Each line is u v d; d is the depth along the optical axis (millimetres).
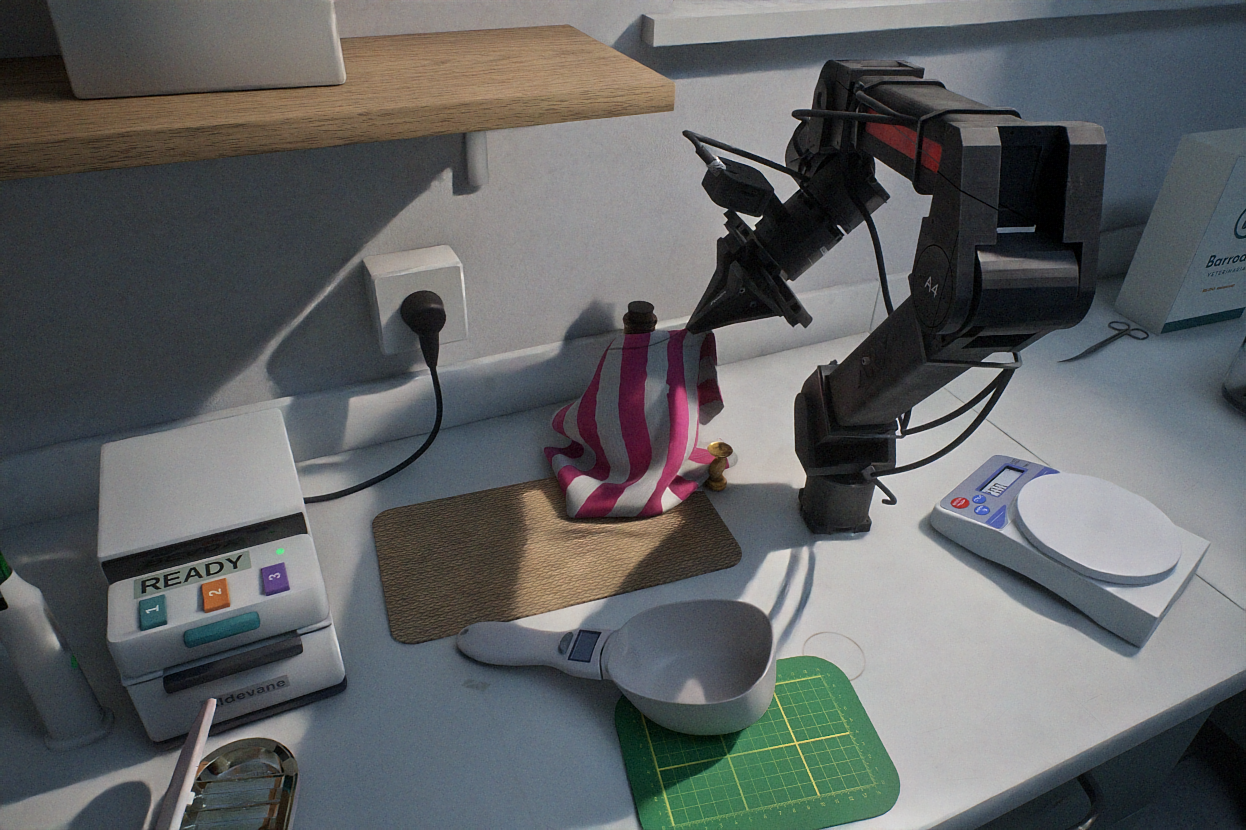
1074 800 741
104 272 694
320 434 839
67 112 500
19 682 631
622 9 758
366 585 719
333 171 728
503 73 602
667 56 800
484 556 747
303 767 583
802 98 887
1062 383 1013
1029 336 523
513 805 566
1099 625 710
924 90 597
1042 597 733
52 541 748
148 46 514
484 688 640
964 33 930
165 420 782
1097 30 1009
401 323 785
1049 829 756
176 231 701
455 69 607
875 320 1090
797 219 726
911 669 667
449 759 592
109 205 670
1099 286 1227
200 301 739
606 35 765
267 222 727
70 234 669
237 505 595
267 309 767
